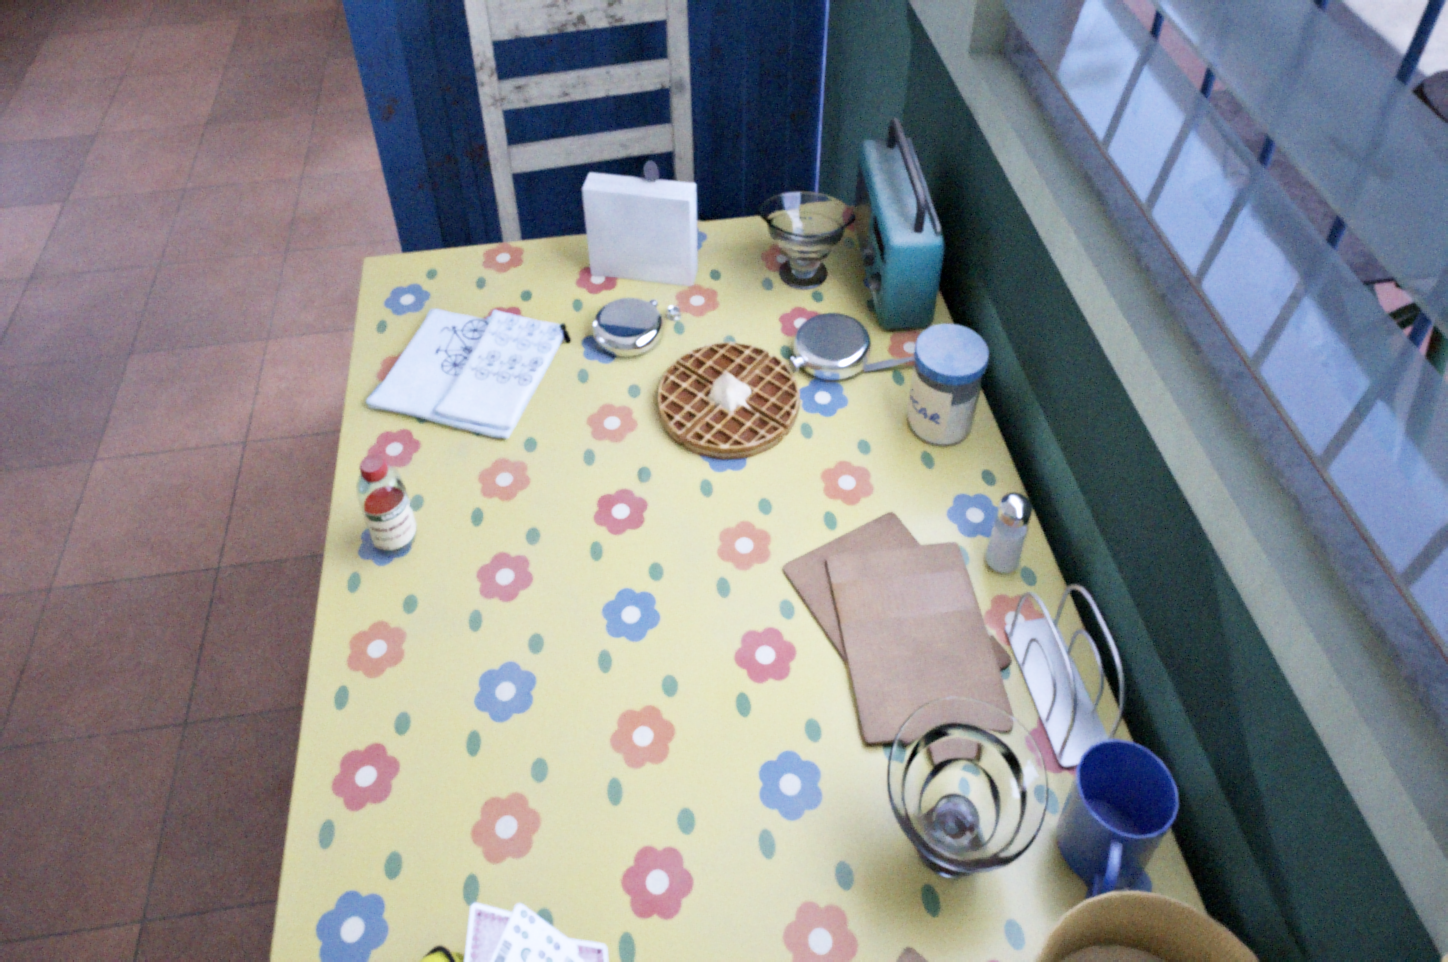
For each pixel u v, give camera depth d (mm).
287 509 2245
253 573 2136
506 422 1274
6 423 2430
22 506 2265
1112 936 872
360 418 1310
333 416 2424
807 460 1250
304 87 3400
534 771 999
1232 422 916
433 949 850
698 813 969
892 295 1352
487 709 1043
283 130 3233
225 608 2082
